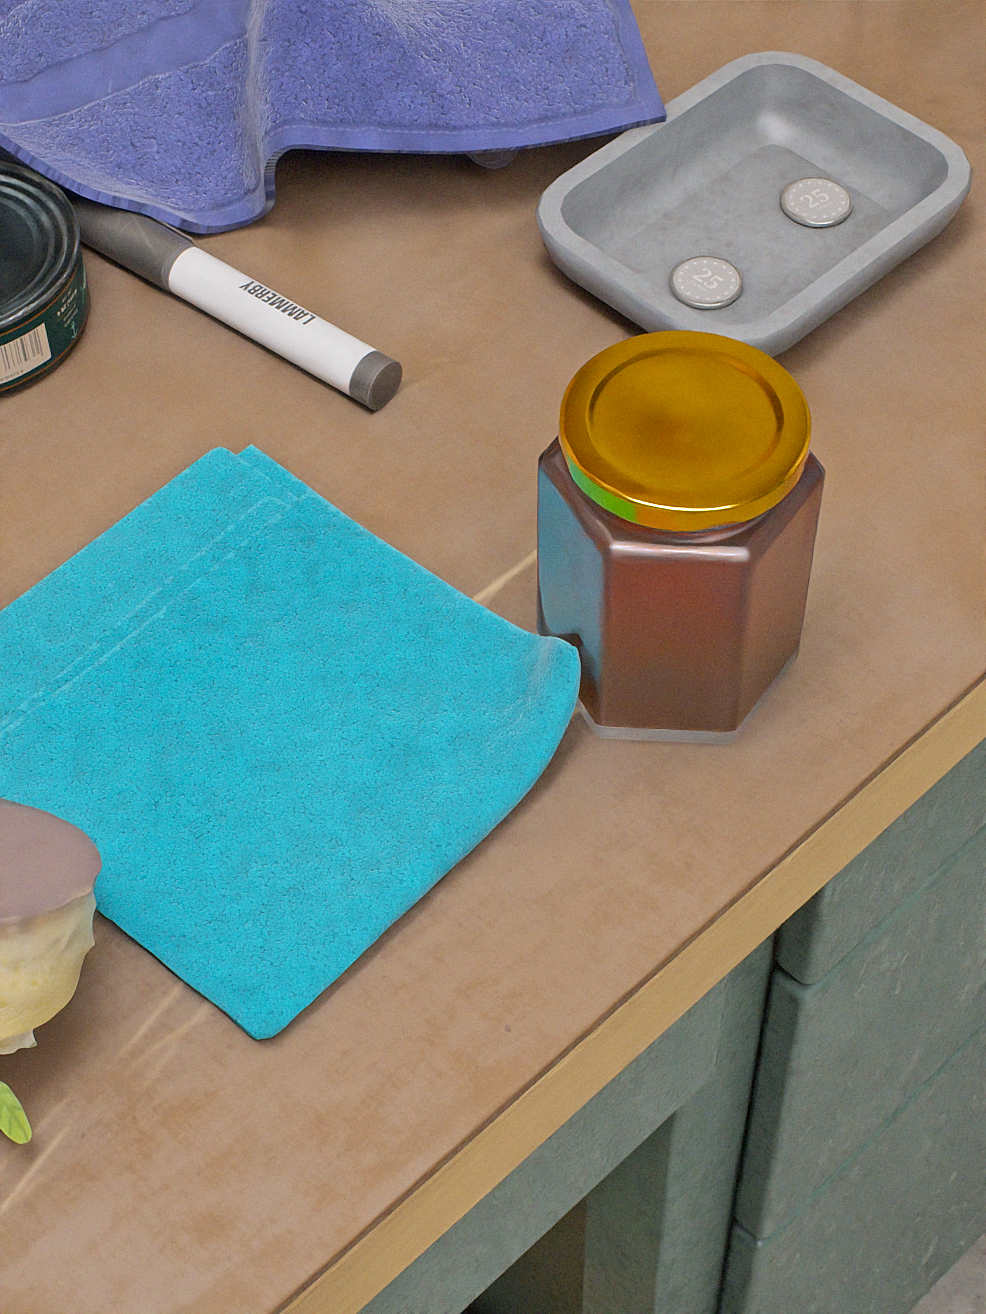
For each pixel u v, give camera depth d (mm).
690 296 796
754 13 897
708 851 667
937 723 703
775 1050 884
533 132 808
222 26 822
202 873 655
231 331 796
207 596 715
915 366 782
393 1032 633
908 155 820
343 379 766
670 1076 779
